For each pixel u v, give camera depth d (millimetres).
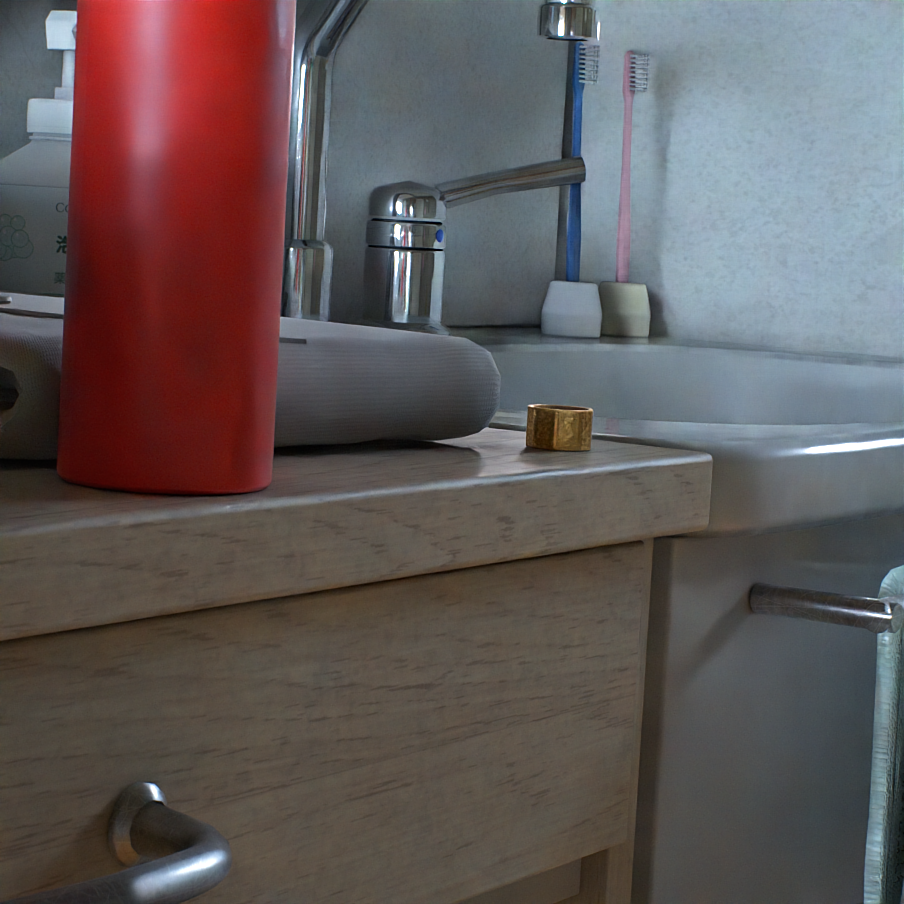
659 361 1569
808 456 903
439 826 737
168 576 602
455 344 797
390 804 714
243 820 656
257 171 628
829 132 1645
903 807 969
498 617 754
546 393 1496
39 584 564
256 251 631
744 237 1681
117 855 612
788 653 948
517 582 761
